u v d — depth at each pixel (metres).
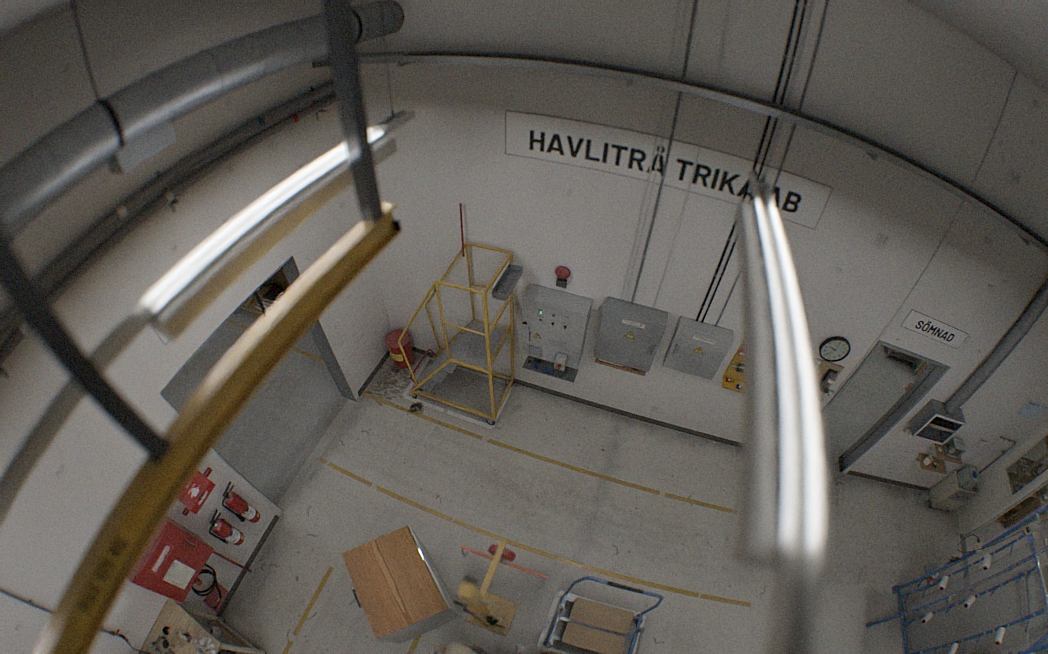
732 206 2.721
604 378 4.516
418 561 2.940
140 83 1.088
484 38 2.468
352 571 2.829
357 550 2.955
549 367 4.559
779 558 0.688
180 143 1.917
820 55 1.772
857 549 3.477
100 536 0.755
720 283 3.197
